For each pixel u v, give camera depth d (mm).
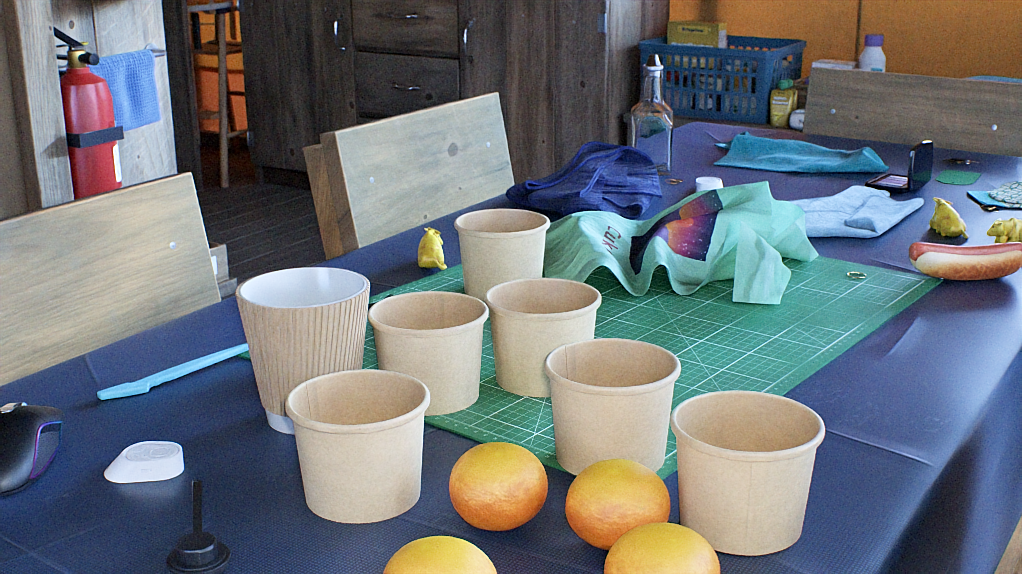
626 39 4033
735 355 1067
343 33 4528
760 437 808
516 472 763
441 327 1016
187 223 1350
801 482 740
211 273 1377
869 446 892
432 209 1726
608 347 900
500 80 4193
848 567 729
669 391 839
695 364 1048
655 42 4065
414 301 1008
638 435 831
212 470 870
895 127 2030
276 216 4535
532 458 781
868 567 729
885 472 849
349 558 753
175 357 1082
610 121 4034
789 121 3726
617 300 1213
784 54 3820
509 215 1267
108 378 1036
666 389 833
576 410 830
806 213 1475
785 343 1094
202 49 5034
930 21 3833
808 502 813
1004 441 1056
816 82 2099
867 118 2055
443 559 653
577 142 4089
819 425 753
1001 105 1934
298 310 875
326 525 793
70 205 1224
